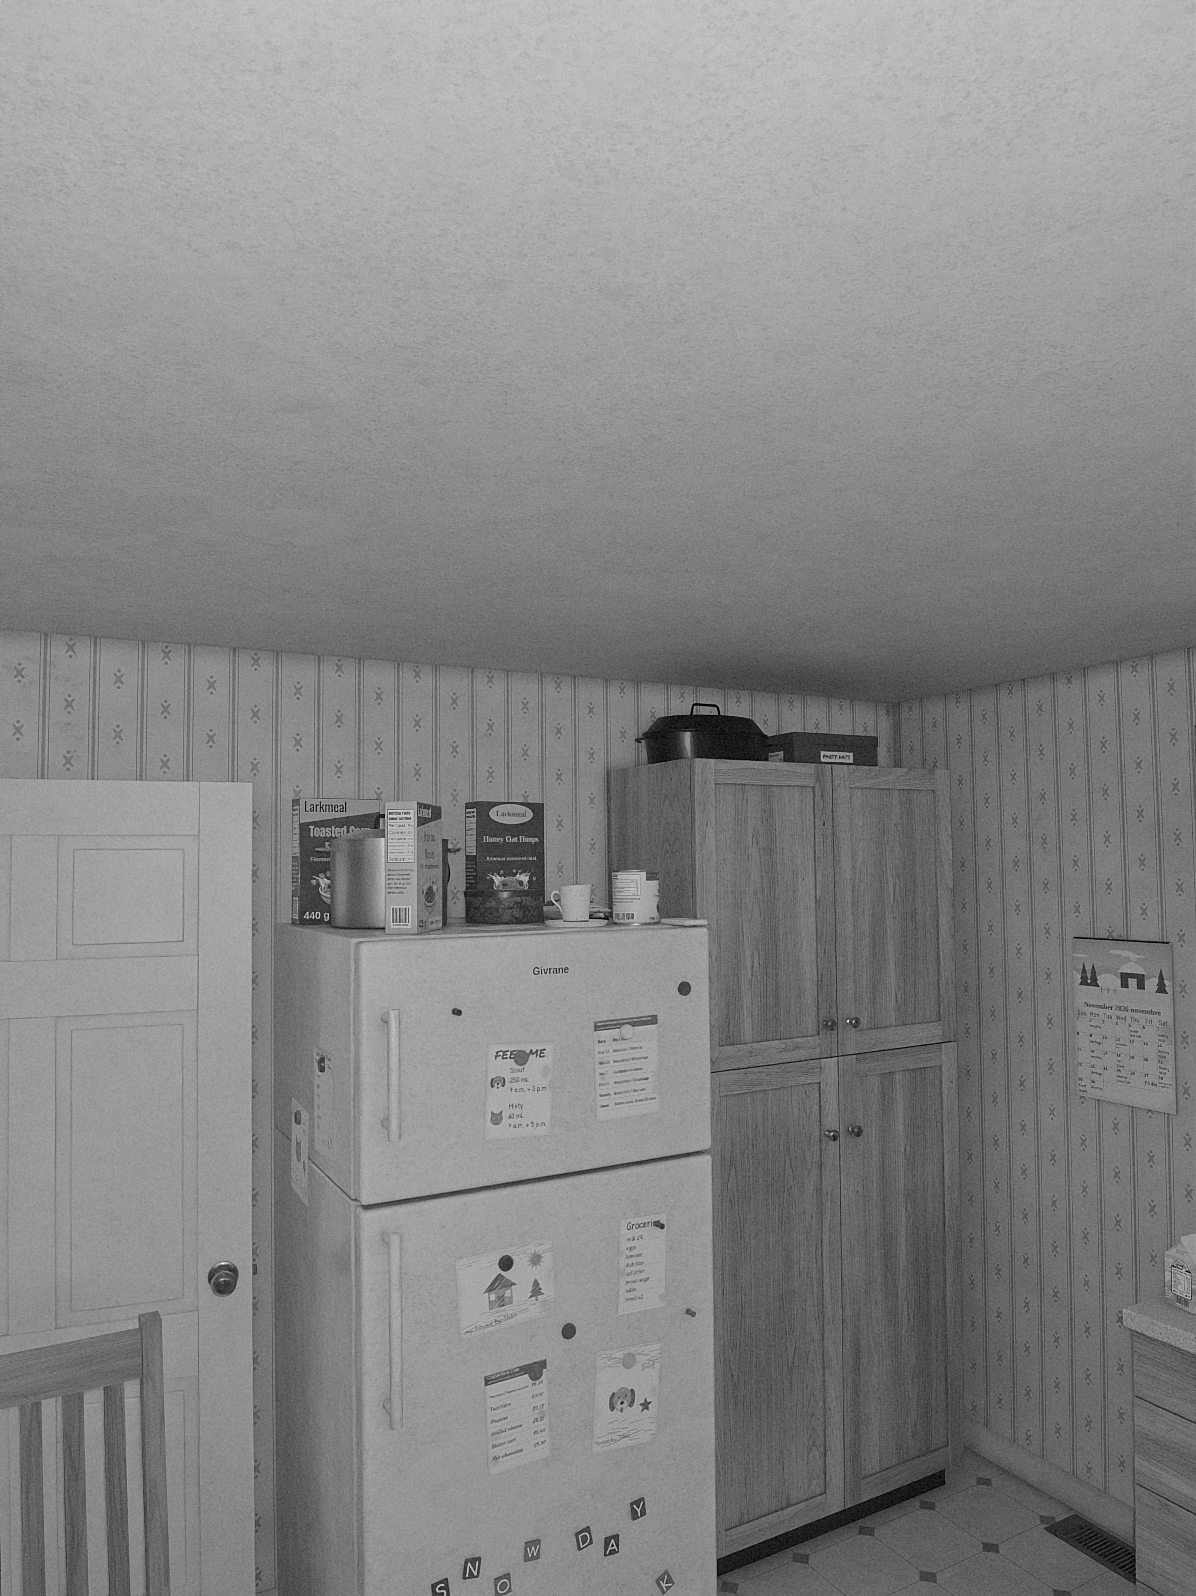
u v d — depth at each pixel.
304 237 0.910
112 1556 1.845
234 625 2.375
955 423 1.319
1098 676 2.964
